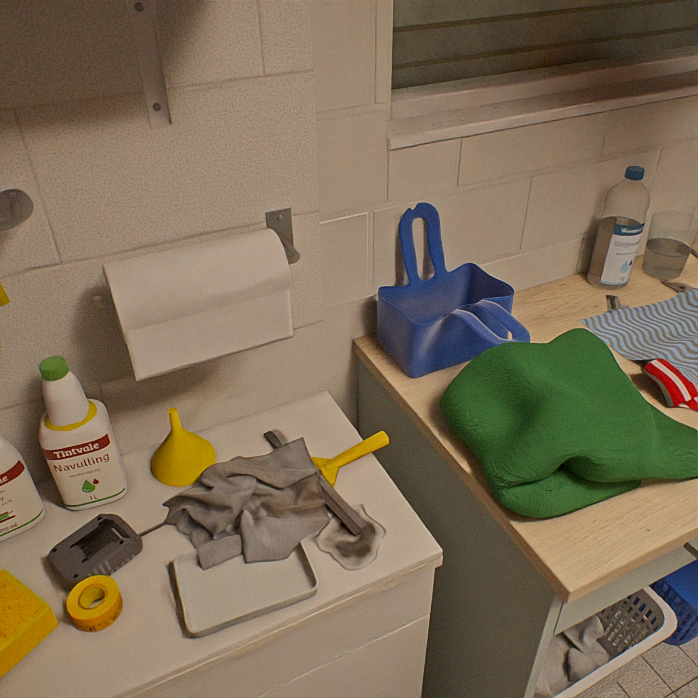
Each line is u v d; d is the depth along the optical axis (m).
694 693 1.556
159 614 0.819
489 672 1.083
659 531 0.852
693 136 1.351
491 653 1.056
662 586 1.561
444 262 1.185
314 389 1.165
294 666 0.902
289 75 0.847
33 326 0.873
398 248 1.158
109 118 0.779
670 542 0.843
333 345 1.211
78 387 0.873
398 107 1.100
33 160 0.766
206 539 0.910
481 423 0.939
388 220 1.116
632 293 1.340
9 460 0.865
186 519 0.925
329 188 1.031
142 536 0.918
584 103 1.172
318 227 0.989
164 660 0.771
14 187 0.772
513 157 1.164
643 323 1.247
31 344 0.885
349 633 0.922
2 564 0.883
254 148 0.878
